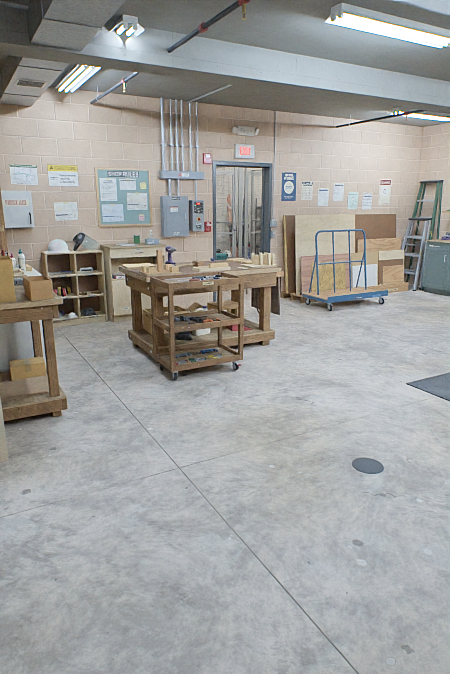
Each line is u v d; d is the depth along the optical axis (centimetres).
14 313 320.1
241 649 170.8
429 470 284.9
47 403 345.2
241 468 286.6
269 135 718.1
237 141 695.5
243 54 414.6
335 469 285.8
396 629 178.9
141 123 624.6
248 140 703.5
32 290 322.4
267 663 165.6
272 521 239.2
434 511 247.2
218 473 281.3
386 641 174.0
